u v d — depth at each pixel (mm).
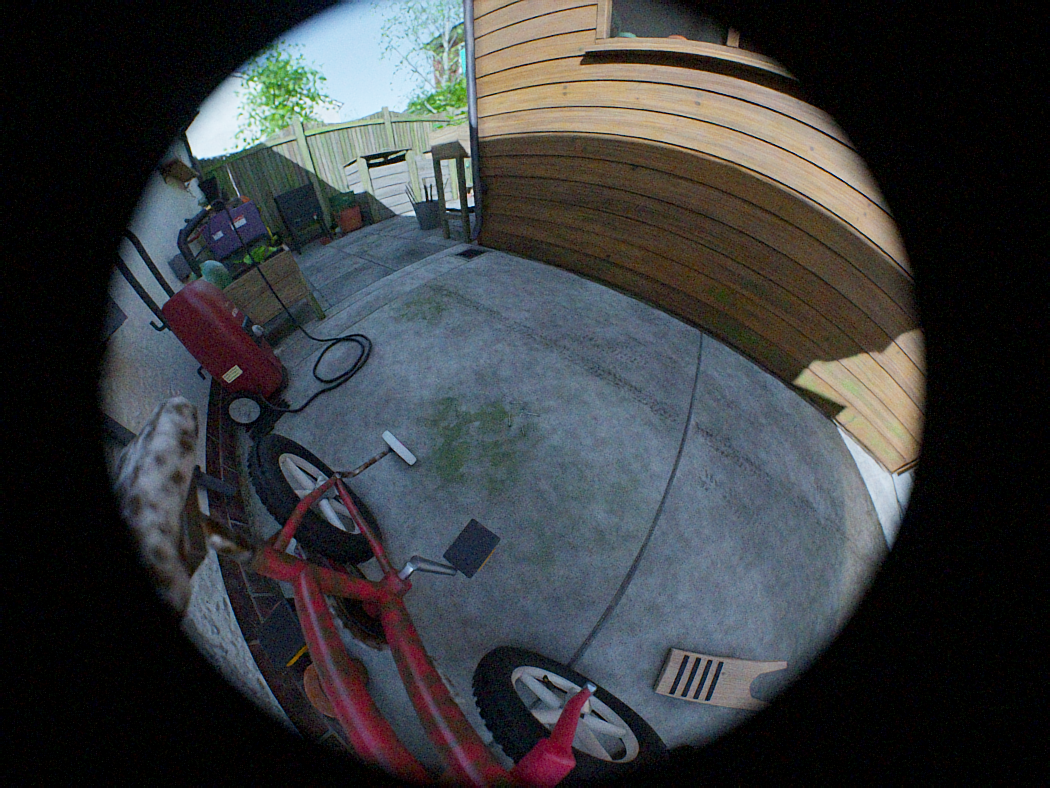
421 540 411
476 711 179
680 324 905
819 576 201
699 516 414
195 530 56
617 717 116
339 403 634
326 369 731
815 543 267
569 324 872
